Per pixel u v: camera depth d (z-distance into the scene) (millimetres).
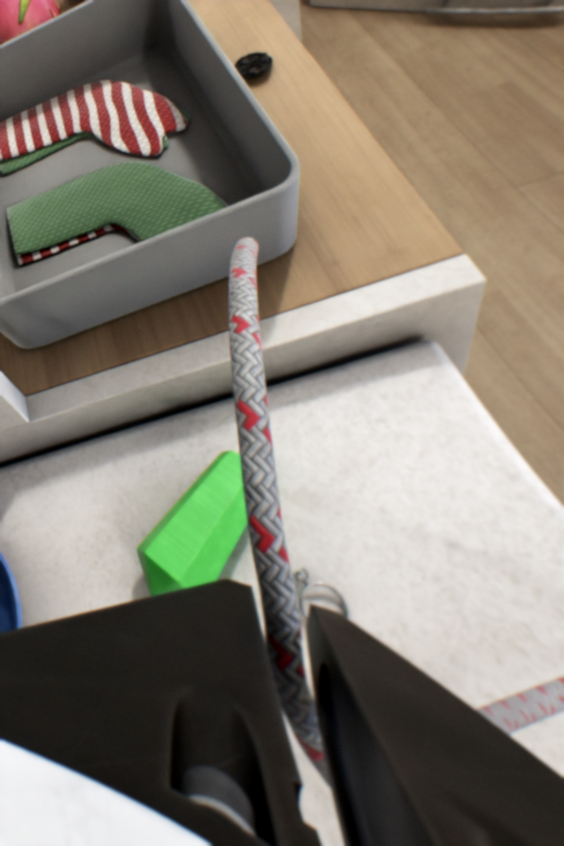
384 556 324
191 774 59
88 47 529
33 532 399
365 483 343
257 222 357
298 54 479
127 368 395
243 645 85
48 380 413
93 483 400
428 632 304
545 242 1179
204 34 429
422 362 364
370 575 322
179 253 367
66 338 425
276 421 377
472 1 1486
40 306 384
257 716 70
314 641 100
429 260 359
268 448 103
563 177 1231
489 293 1166
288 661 99
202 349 383
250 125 398
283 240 378
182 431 396
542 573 303
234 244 370
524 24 1441
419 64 1489
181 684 72
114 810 51
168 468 387
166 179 450
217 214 347
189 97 494
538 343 1098
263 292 387
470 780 72
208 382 391
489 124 1342
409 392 358
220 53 413
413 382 360
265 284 389
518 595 302
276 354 375
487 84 1394
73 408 396
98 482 399
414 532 324
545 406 1049
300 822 57
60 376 411
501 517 316
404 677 88
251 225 359
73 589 372
